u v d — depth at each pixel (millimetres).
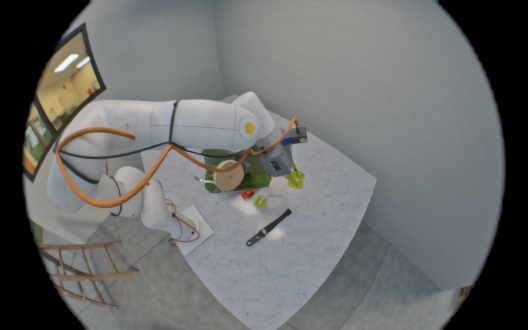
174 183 718
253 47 920
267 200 681
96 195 146
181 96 1292
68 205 55
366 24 320
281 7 513
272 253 529
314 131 1105
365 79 558
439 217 454
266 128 304
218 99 1718
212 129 176
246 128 210
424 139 441
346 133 889
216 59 1284
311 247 540
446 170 355
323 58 651
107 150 106
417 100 378
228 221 610
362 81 579
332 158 856
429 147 429
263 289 431
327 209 650
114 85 616
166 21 574
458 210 277
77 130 51
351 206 654
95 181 87
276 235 578
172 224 385
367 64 489
